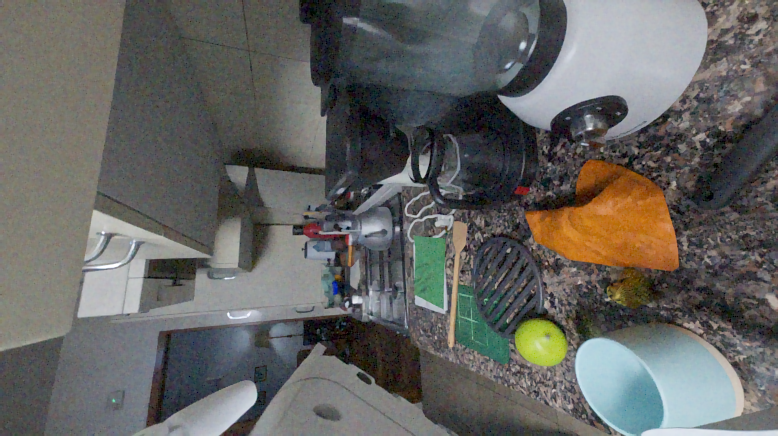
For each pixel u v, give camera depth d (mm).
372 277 1506
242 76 628
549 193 488
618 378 348
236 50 558
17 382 1816
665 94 318
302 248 2063
